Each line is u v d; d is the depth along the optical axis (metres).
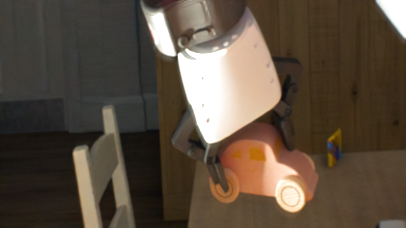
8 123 6.294
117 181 2.087
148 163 5.438
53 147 5.936
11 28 6.186
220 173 1.059
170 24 0.941
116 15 6.062
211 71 0.989
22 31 6.190
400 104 4.315
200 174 2.135
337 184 1.998
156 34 0.959
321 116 4.344
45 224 4.537
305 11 4.266
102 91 6.222
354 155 2.201
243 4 0.969
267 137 1.078
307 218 1.807
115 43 6.093
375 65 4.291
